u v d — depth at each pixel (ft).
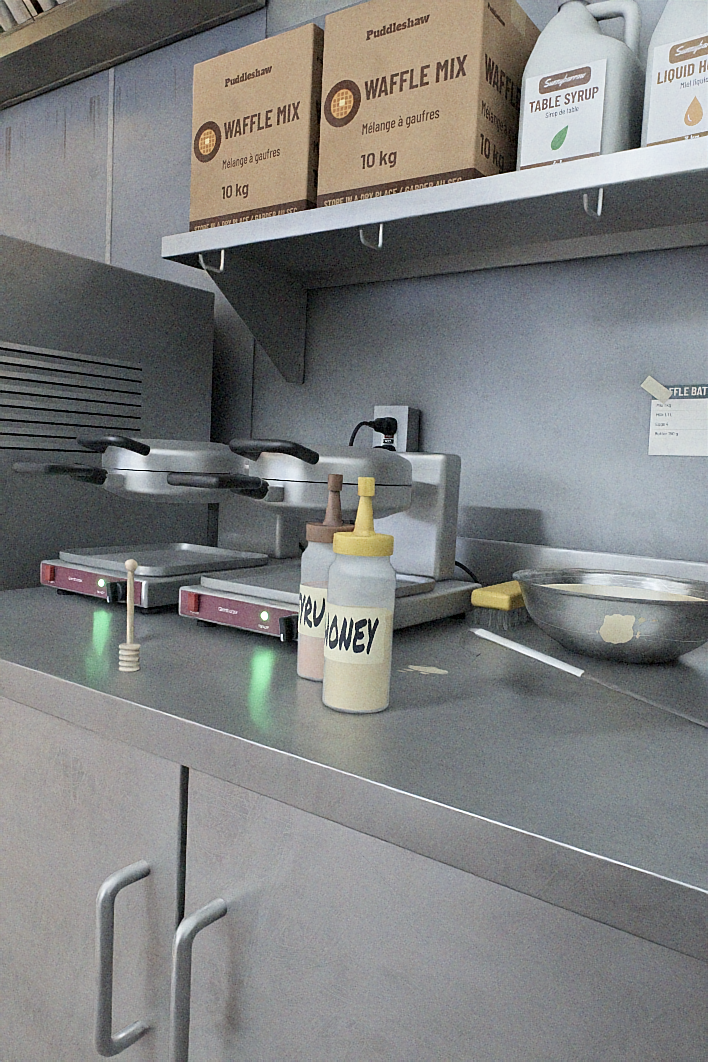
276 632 3.035
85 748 2.579
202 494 3.791
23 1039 2.874
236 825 2.191
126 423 4.835
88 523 4.688
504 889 1.722
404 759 1.961
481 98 3.529
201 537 5.413
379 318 4.864
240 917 2.198
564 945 1.647
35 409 4.349
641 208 3.614
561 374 4.212
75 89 6.463
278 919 2.115
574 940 1.634
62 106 6.572
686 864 1.497
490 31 3.541
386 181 3.778
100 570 3.689
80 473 3.470
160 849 2.383
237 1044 2.227
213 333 5.676
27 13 6.027
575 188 3.121
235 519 4.569
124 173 6.158
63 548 4.570
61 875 2.689
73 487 4.585
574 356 4.167
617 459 4.060
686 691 2.714
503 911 1.726
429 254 4.574
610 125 3.370
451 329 4.580
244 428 5.542
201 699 2.363
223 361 5.631
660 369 3.918
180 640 3.099
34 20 6.057
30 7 5.974
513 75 3.767
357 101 3.846
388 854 1.897
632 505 4.026
